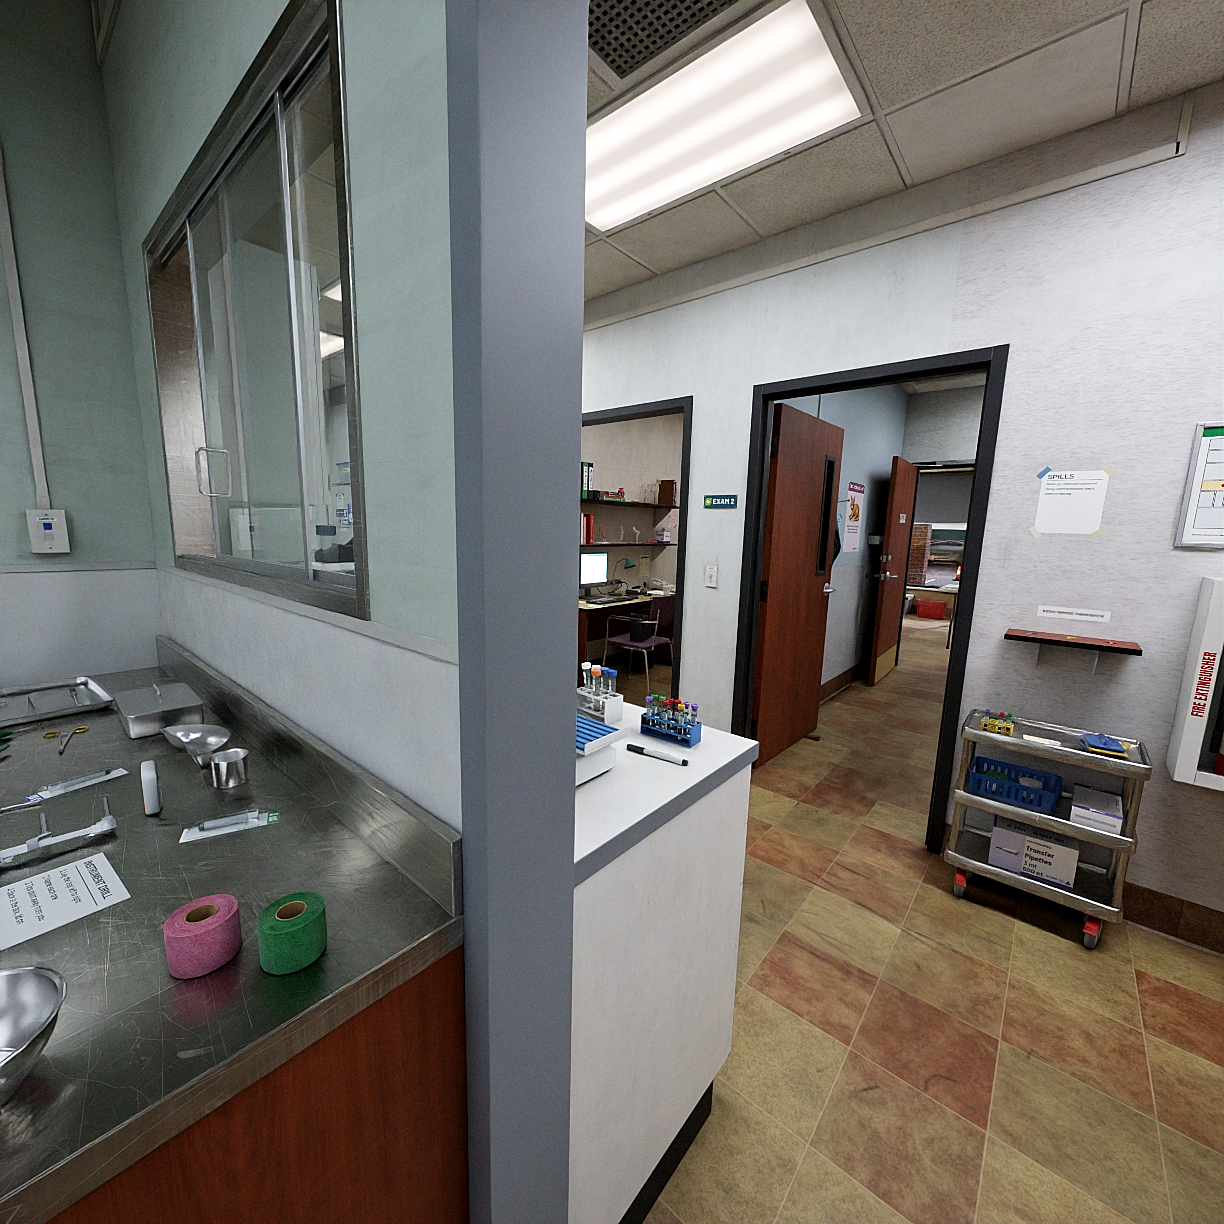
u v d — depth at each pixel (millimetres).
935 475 9142
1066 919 1937
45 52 1371
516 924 650
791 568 3086
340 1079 557
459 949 657
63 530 1475
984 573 2107
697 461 2887
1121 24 1428
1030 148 1890
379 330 655
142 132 1254
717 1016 1216
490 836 600
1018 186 1922
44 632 1497
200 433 1461
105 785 933
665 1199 1099
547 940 697
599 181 2127
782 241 2477
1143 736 1859
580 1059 824
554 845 685
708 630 2952
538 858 665
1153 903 1884
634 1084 963
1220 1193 1133
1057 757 1786
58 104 1398
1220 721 1667
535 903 671
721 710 2951
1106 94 1655
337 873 715
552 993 719
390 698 738
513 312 538
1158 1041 1474
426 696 674
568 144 564
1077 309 1855
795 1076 1354
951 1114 1274
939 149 1909
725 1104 1284
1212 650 1607
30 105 1363
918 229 2121
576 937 779
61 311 1447
